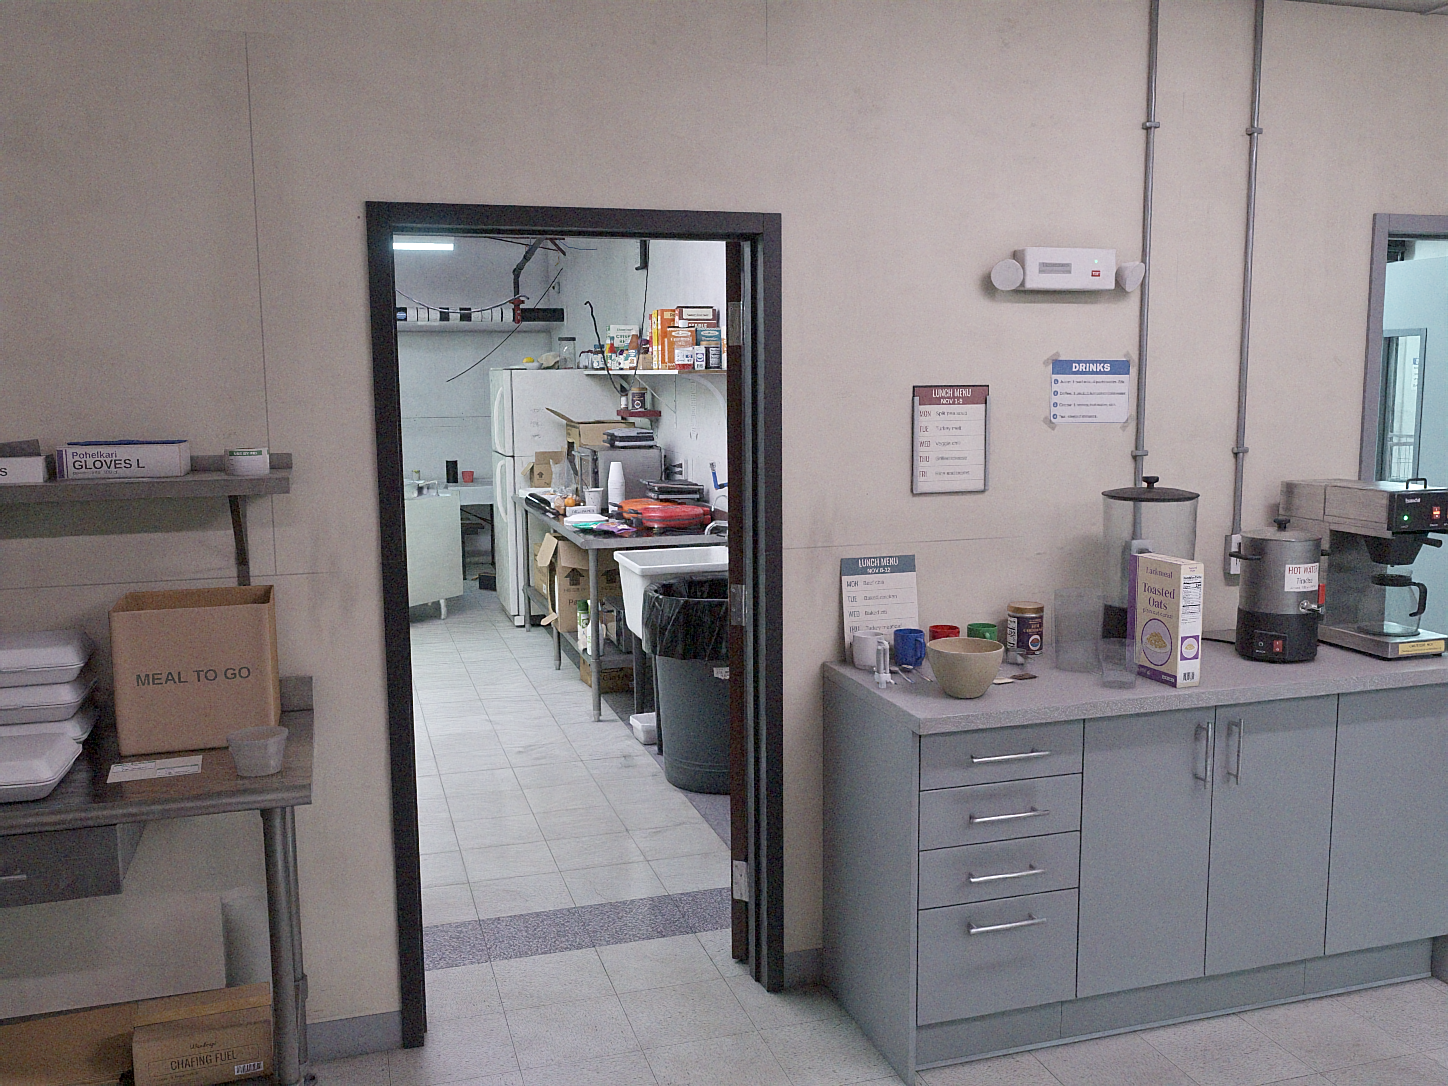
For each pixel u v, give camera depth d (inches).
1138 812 123.79
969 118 133.38
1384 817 132.98
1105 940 124.52
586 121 121.90
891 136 131.10
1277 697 125.04
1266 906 129.85
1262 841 128.67
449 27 117.23
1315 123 145.91
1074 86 136.46
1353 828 131.94
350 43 114.93
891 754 119.99
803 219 129.44
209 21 111.38
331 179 115.88
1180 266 143.03
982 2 132.21
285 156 114.51
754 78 126.16
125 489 103.95
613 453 286.08
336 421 118.60
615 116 122.65
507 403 327.98
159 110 111.09
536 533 334.36
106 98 109.78
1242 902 128.89
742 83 125.87
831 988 138.22
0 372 110.00
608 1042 128.49
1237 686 123.93
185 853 119.43
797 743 136.48
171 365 113.89
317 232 116.09
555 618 272.76
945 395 136.26
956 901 119.01
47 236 109.77
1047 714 117.55
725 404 250.91
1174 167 141.24
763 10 125.59
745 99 126.16
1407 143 149.98
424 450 440.66
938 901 118.44
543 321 416.47
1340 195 148.12
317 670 120.89
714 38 124.51
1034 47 134.54
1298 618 132.05
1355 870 132.71
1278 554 131.60
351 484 119.70
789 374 131.06
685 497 266.06
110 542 114.22
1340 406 151.83
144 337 112.97
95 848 94.66
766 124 127.10
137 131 110.79
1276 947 130.90
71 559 113.46
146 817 94.41
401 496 123.32
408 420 437.84
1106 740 121.68
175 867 119.32
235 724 107.88
